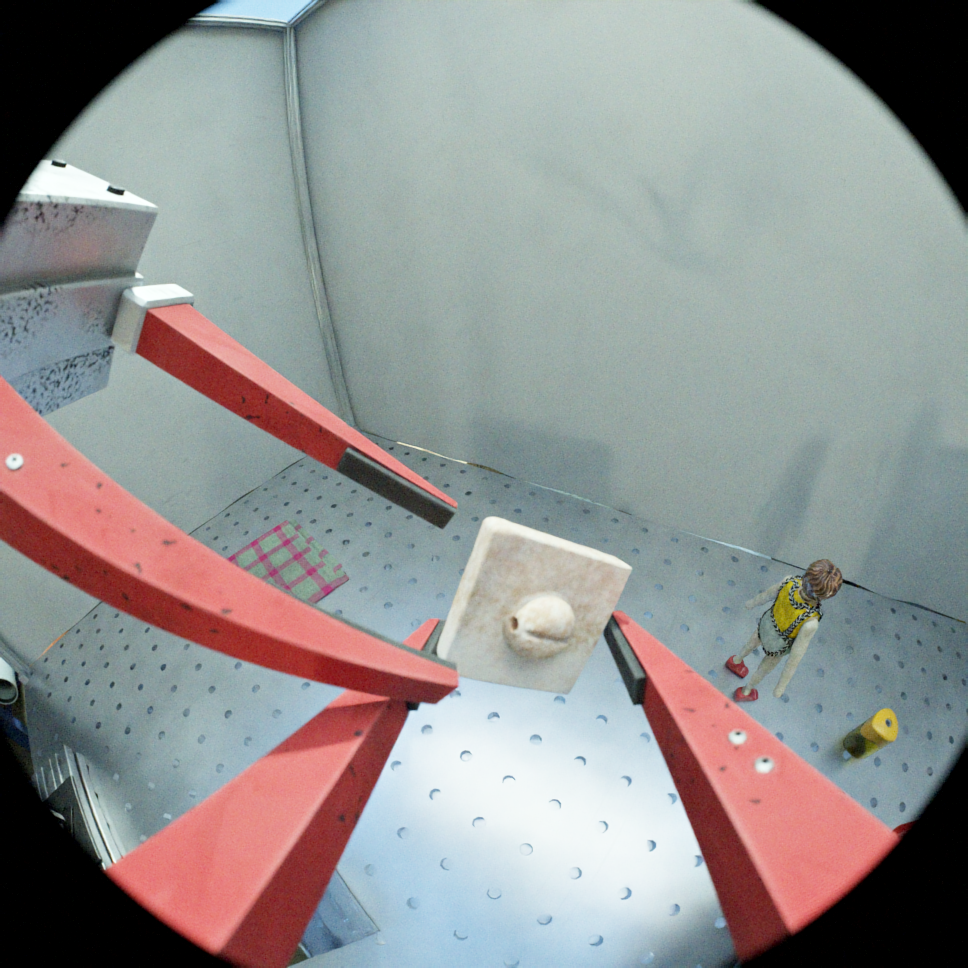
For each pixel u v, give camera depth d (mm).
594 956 137
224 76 331
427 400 730
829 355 310
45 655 338
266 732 326
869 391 292
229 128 406
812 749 251
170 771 259
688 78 222
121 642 399
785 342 338
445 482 709
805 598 240
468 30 284
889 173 155
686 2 152
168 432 545
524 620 71
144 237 62
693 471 493
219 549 585
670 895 172
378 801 274
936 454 255
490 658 76
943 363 212
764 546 479
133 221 54
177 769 264
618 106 285
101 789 205
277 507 680
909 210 162
